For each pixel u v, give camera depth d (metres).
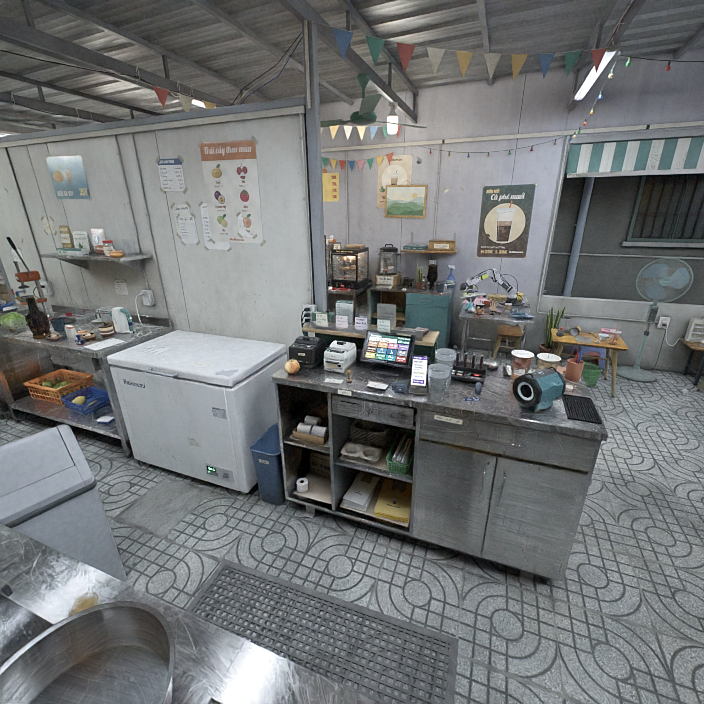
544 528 1.621
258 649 0.781
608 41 2.207
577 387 1.743
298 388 2.153
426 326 4.442
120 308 2.752
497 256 4.321
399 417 1.710
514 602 1.711
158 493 2.398
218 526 2.143
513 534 1.690
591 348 3.985
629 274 4.655
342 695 0.705
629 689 1.397
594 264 4.756
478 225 4.284
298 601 1.720
